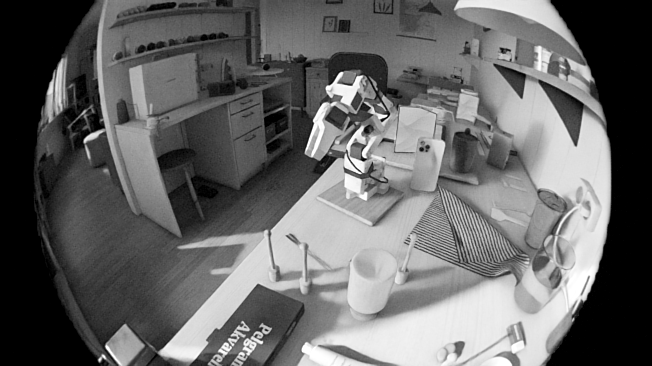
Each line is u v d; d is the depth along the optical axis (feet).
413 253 1.570
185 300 3.668
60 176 7.242
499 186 2.271
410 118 2.553
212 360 0.862
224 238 5.087
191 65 4.897
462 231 1.713
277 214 5.838
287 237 1.705
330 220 1.869
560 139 1.745
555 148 1.863
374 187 2.064
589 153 1.125
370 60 5.687
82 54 10.532
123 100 4.260
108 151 5.216
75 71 10.457
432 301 1.239
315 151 1.340
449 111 4.834
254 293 1.220
